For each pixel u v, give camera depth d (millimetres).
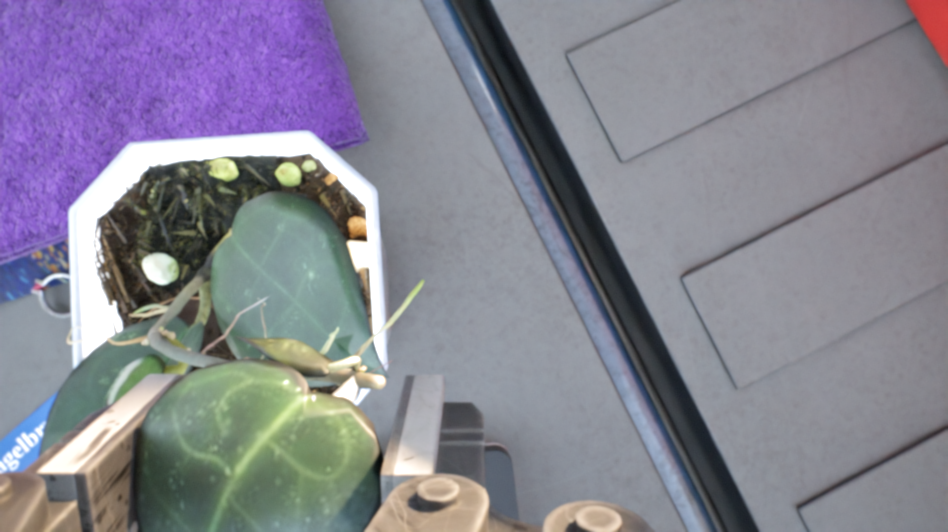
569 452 329
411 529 79
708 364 336
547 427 329
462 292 333
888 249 338
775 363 333
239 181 216
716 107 341
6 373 326
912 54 349
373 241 206
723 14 344
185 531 101
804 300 335
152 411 105
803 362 337
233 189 215
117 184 212
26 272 327
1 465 323
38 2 319
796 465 333
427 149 337
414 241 334
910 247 338
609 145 342
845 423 335
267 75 321
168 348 150
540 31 346
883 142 345
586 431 329
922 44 349
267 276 190
